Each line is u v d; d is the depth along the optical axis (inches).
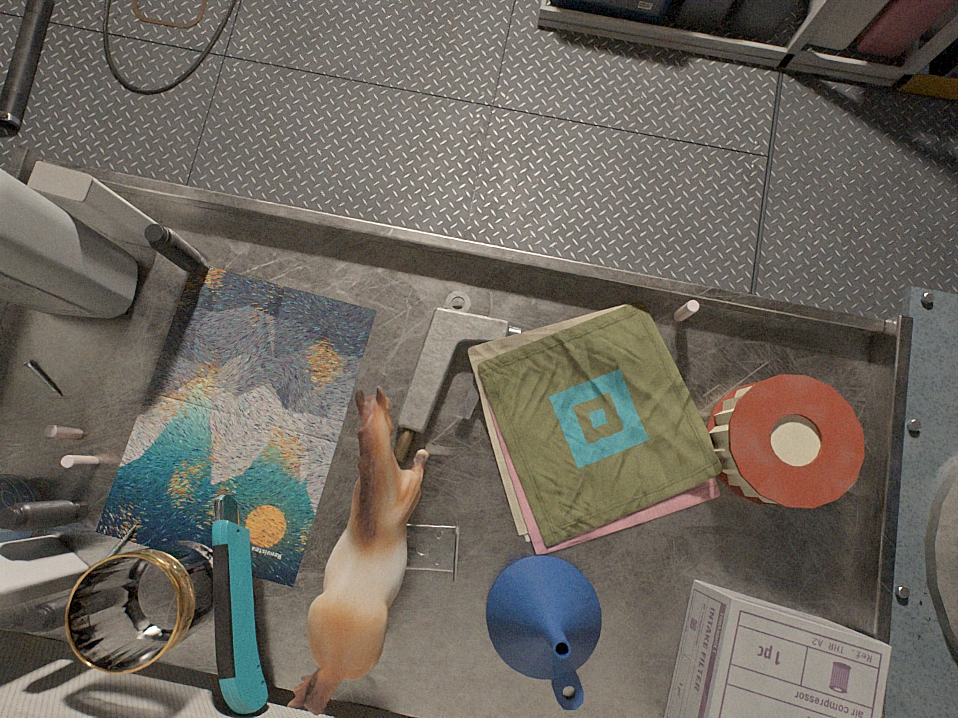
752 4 57.94
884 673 16.82
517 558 20.16
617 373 20.79
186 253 20.05
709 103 61.95
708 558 20.18
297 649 19.65
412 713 19.34
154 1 63.74
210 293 21.67
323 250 21.98
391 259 21.93
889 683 23.21
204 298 21.64
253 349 21.33
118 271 20.20
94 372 21.19
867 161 60.89
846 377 21.24
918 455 24.68
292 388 21.10
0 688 17.31
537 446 20.62
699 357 21.34
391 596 15.85
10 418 20.91
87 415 20.93
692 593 19.78
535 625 17.76
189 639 19.70
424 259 21.93
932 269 58.97
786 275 58.83
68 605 16.50
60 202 18.48
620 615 19.86
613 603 19.92
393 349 21.36
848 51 61.65
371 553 15.55
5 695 16.98
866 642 16.96
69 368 21.21
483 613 19.86
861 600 19.34
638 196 60.20
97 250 19.01
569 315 21.59
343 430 20.87
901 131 61.46
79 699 17.55
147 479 20.55
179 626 16.56
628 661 19.62
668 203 60.08
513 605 18.63
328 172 60.52
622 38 62.79
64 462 19.29
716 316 21.60
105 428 20.86
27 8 61.37
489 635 19.22
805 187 60.40
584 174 60.59
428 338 20.71
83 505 20.15
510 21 63.75
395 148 60.99
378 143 61.08
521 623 18.17
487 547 20.21
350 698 19.41
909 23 57.02
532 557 19.81
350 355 21.30
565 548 20.22
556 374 20.93
